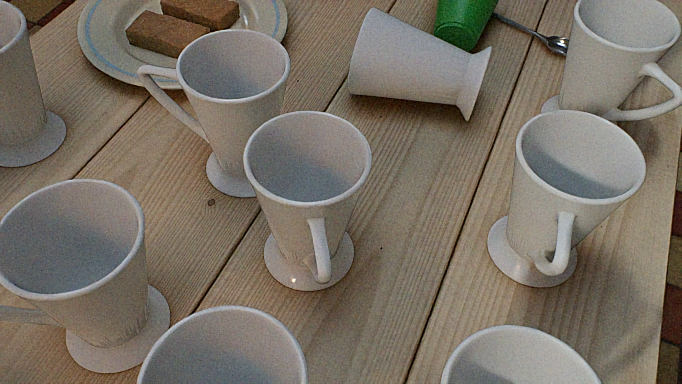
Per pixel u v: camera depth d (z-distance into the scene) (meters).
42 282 0.426
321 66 0.700
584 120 0.479
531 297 0.520
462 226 0.574
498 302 0.516
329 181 0.505
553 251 0.496
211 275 0.522
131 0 0.737
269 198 0.416
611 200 0.423
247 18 0.737
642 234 0.566
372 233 0.556
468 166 0.611
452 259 0.543
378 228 0.559
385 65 0.605
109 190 0.418
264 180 0.473
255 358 0.388
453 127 0.645
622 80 0.564
